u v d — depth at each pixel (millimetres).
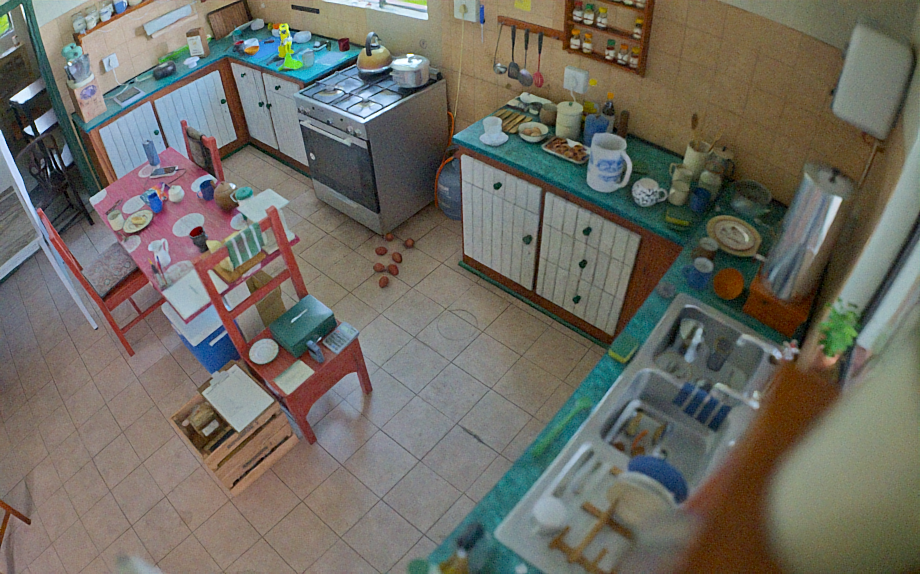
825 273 1927
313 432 2441
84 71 2935
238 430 2080
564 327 2953
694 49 2119
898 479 182
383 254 3357
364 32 3473
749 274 1953
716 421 1574
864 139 1488
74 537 2004
